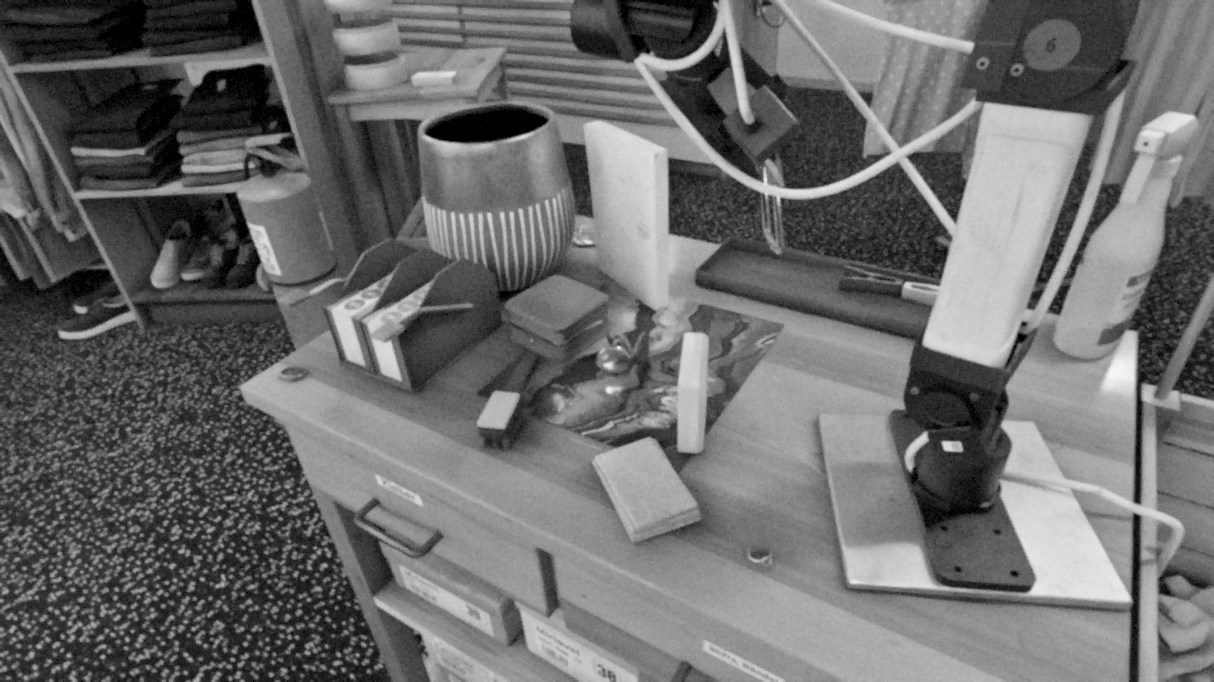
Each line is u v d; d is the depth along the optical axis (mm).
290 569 1601
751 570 574
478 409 768
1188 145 1450
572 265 1026
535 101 3623
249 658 1423
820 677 508
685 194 3188
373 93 2154
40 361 2403
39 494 1861
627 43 540
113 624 1512
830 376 773
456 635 989
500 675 935
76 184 2237
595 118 3477
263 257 2008
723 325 867
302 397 808
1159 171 662
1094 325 739
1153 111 1583
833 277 939
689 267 997
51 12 1990
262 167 1917
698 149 3257
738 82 504
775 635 525
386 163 2747
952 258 490
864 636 520
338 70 2340
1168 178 669
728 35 511
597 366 792
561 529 623
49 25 2010
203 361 2333
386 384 818
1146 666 527
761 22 3141
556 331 799
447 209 875
